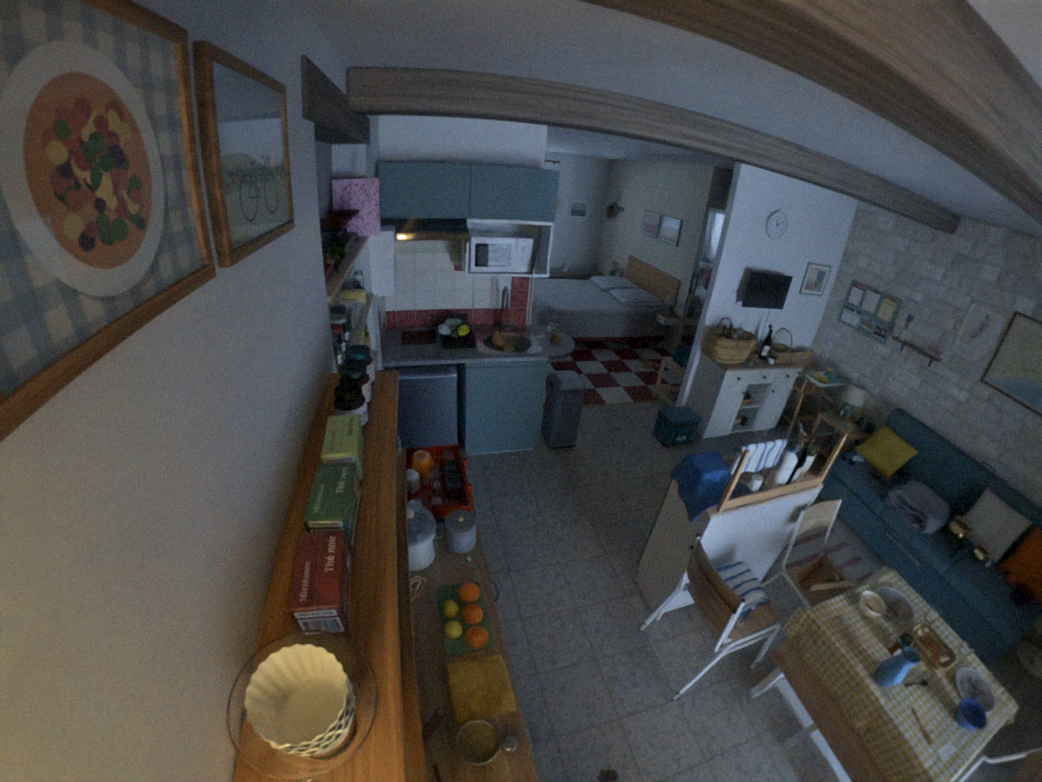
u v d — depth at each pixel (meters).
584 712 1.699
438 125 2.601
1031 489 1.873
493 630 1.215
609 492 3.112
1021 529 1.784
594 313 5.177
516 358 2.988
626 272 6.633
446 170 2.433
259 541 0.538
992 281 2.100
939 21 0.306
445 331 3.075
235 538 0.462
